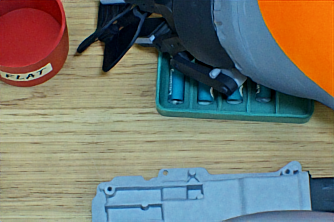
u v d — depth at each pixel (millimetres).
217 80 687
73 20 927
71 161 887
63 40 868
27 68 855
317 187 838
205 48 607
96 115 900
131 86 908
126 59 915
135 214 851
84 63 914
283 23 491
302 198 833
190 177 871
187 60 709
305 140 893
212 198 841
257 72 550
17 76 872
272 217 422
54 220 871
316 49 470
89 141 892
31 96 905
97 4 931
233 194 842
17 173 884
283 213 429
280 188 838
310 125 897
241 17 534
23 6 922
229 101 891
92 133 895
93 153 889
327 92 491
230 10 544
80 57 916
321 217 422
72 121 898
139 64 914
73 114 900
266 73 542
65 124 897
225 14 551
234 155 888
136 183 873
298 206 833
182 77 893
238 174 875
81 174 883
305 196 833
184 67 710
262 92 887
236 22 540
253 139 893
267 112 896
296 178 840
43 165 886
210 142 892
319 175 883
